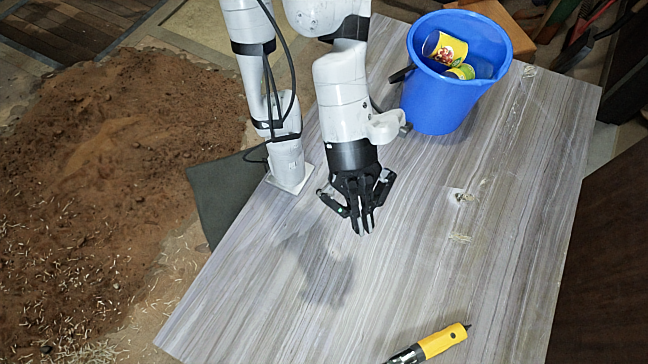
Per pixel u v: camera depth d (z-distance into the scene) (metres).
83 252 1.714
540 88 1.190
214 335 0.844
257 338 0.841
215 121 2.070
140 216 1.792
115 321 1.581
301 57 2.315
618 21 1.853
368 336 0.843
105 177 1.937
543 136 1.102
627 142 2.009
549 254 0.933
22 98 2.156
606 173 1.100
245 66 0.665
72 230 1.774
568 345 1.056
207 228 1.773
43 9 2.517
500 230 0.963
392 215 0.983
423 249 0.939
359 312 0.867
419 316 0.863
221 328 0.851
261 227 0.967
